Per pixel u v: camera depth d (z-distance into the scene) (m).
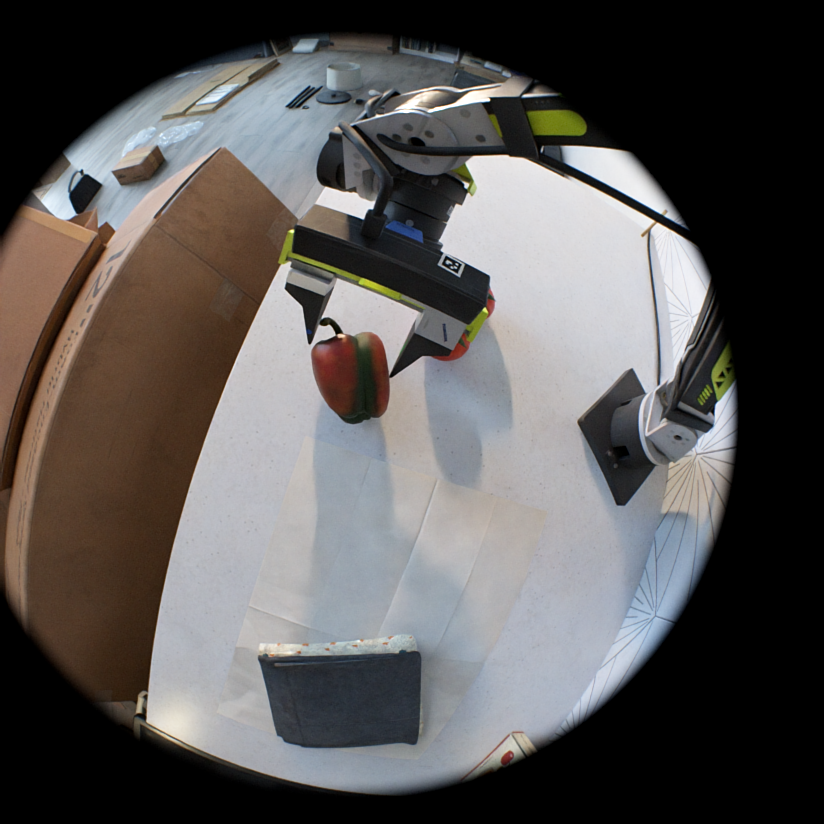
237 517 0.371
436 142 0.158
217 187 0.433
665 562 0.297
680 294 0.370
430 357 0.398
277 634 0.345
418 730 0.295
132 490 0.469
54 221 0.454
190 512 0.372
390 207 0.239
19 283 0.442
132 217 0.530
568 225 0.438
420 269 0.192
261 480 0.378
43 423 0.360
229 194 0.455
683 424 0.219
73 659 0.365
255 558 0.362
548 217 0.440
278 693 0.313
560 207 0.446
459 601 0.348
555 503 0.365
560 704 0.303
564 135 0.102
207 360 0.530
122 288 0.380
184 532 0.368
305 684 0.312
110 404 0.414
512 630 0.338
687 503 0.294
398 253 0.193
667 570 0.285
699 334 0.170
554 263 0.423
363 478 0.376
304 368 0.398
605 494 0.364
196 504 0.374
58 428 0.351
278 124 1.666
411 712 0.300
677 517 0.308
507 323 0.405
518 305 0.410
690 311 0.342
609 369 0.393
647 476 0.350
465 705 0.318
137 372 0.439
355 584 0.356
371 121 0.162
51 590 0.348
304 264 0.292
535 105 0.095
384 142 0.172
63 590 0.368
